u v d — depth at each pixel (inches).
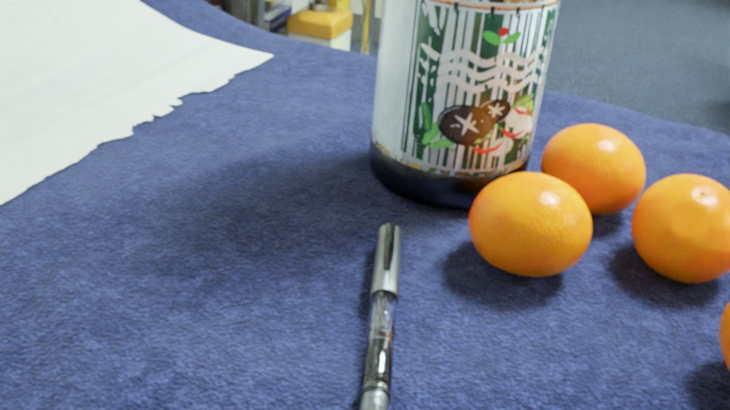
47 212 16.18
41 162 17.91
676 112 90.32
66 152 18.44
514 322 14.14
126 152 18.83
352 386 12.24
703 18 131.10
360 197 17.76
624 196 16.60
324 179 18.37
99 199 16.80
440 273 15.33
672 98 94.34
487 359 13.14
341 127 20.49
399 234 15.52
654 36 117.67
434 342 13.48
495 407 12.02
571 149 16.74
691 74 103.28
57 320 13.02
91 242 15.35
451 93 15.76
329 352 12.99
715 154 20.94
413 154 16.82
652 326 14.27
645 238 15.18
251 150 19.30
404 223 16.90
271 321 13.65
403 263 15.54
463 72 15.48
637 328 14.19
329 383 12.27
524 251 14.17
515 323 14.12
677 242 14.61
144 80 22.47
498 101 15.88
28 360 12.17
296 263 15.26
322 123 20.95
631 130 22.30
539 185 14.52
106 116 20.29
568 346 13.63
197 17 27.34
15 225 15.66
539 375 12.79
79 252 15.00
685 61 108.12
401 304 14.38
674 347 13.75
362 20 62.84
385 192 18.05
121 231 15.77
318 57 25.48
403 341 13.45
